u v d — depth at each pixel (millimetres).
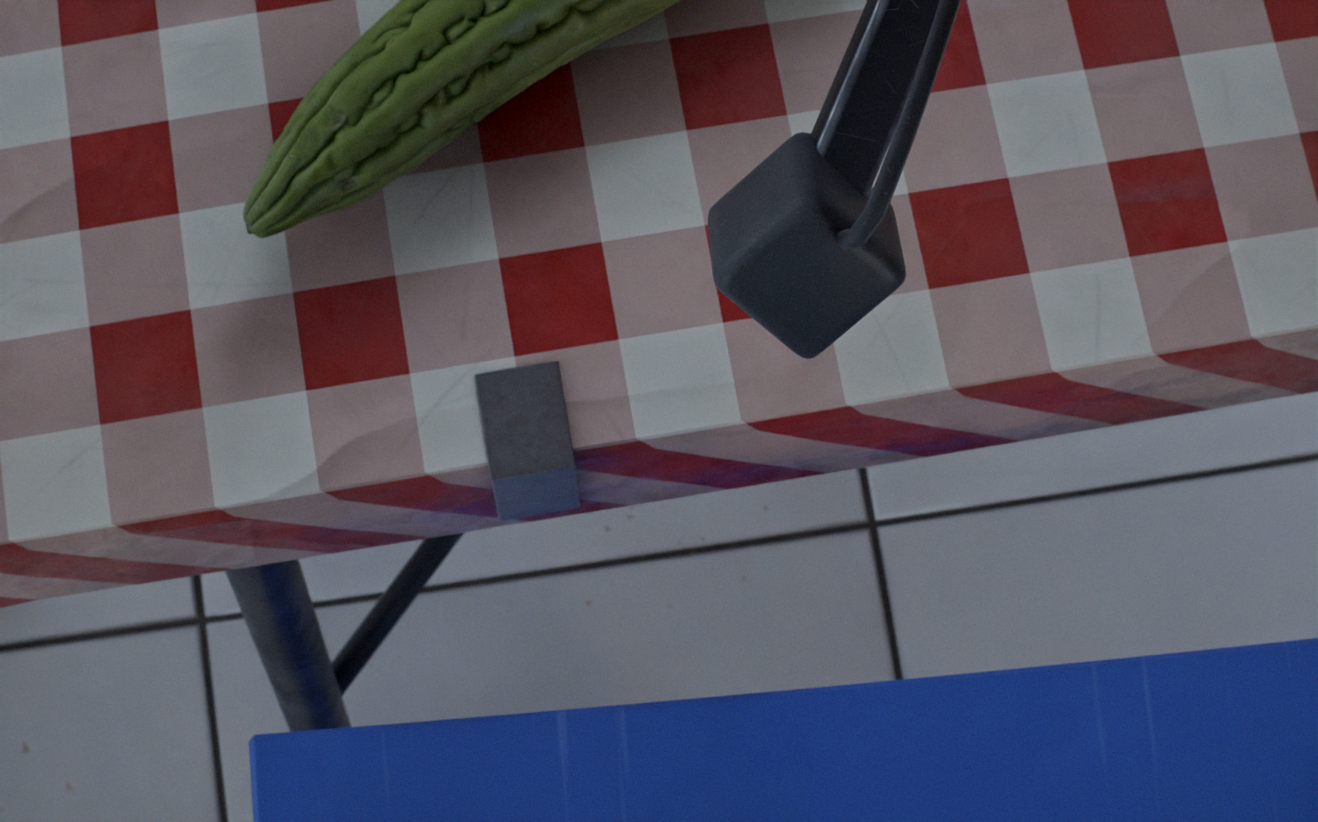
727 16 690
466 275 669
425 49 647
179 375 661
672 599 1405
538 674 1393
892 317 666
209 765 1379
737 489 1423
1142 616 1401
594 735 643
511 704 1389
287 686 1051
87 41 689
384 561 1412
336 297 667
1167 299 667
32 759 1380
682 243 671
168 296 668
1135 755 641
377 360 663
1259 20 690
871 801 638
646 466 672
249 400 660
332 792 639
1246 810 637
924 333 664
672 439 659
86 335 665
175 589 1407
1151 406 698
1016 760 641
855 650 1397
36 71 686
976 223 673
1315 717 643
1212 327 665
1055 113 682
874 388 660
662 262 670
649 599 1405
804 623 1401
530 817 637
